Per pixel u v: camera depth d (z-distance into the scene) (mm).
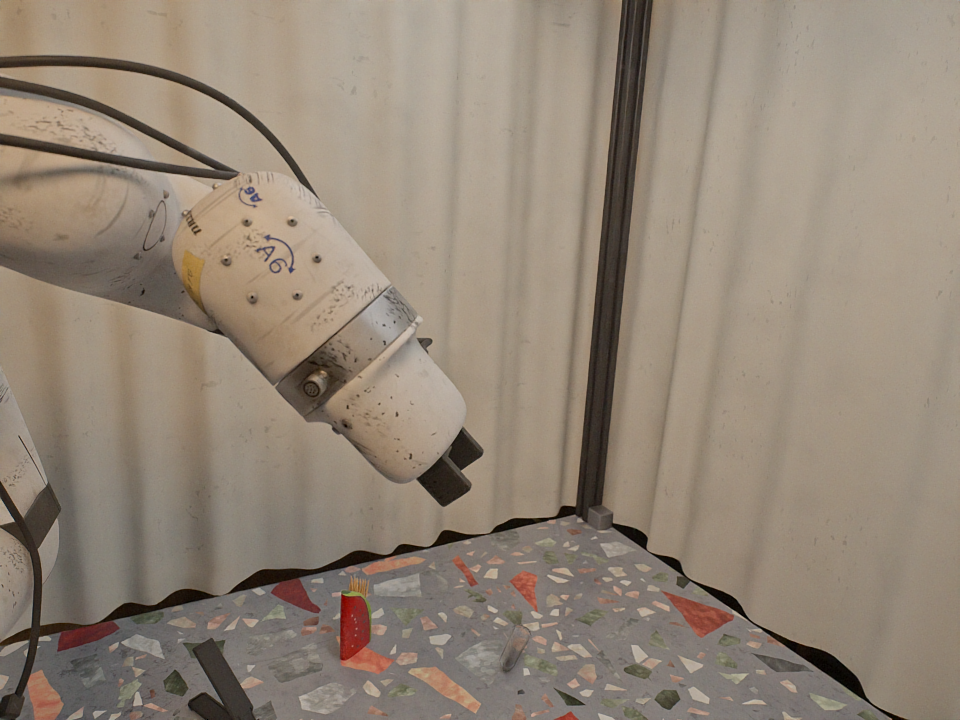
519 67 867
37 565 404
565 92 921
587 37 909
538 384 1012
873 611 713
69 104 283
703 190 851
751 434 828
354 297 304
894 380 679
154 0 668
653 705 678
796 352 758
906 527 664
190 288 297
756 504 831
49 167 265
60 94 276
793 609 784
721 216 842
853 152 684
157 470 772
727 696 696
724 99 817
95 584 751
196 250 289
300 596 828
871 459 707
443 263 879
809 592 770
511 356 973
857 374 700
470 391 951
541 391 1016
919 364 657
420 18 797
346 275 304
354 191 810
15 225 268
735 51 801
